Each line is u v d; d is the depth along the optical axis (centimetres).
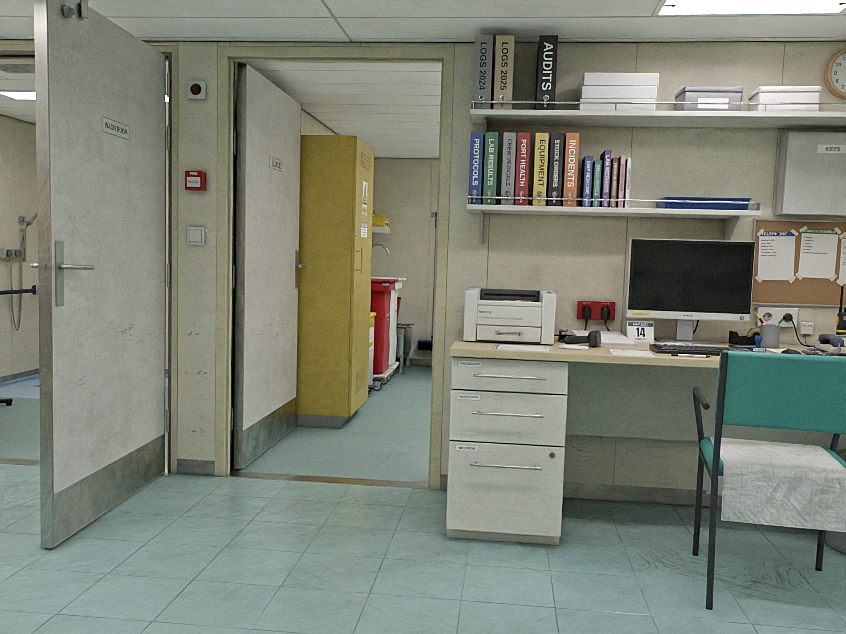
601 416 345.3
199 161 365.9
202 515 321.2
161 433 373.0
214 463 377.1
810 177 328.3
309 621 231.7
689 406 340.8
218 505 334.4
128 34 324.5
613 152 345.2
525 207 324.8
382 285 617.9
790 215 338.7
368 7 303.8
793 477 245.7
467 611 241.4
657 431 343.2
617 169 326.7
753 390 242.2
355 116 542.7
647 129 342.9
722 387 243.6
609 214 335.0
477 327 311.6
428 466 406.2
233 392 409.4
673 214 322.6
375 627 229.3
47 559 272.2
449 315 359.0
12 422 479.1
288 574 265.2
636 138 343.7
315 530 307.6
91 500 307.1
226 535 299.5
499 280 355.2
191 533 300.6
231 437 385.7
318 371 485.3
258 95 390.5
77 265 277.6
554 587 261.2
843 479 242.4
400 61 354.7
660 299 329.3
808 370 237.1
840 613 249.5
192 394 375.6
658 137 342.6
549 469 291.4
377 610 240.2
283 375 454.3
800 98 315.2
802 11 293.7
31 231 628.7
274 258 427.7
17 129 606.5
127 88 325.1
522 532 294.5
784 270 340.2
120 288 324.9
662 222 345.4
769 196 339.7
